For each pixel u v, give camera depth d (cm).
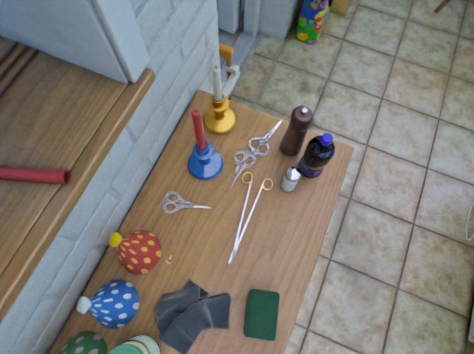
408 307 145.9
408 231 158.3
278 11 182.9
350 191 165.6
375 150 173.9
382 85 189.0
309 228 75.7
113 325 65.9
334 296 147.4
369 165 170.7
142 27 53.8
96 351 63.4
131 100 54.8
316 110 182.5
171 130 83.9
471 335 136.9
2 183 49.3
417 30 204.3
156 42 60.2
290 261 72.9
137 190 78.1
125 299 65.4
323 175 80.4
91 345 63.3
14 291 44.5
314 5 173.9
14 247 45.8
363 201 163.6
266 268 72.4
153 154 78.9
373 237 157.1
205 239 74.6
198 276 71.6
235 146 83.1
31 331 58.0
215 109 77.4
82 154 51.1
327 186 79.4
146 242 68.5
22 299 51.6
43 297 57.7
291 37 201.3
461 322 143.8
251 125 85.3
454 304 146.5
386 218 160.6
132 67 53.0
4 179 49.5
